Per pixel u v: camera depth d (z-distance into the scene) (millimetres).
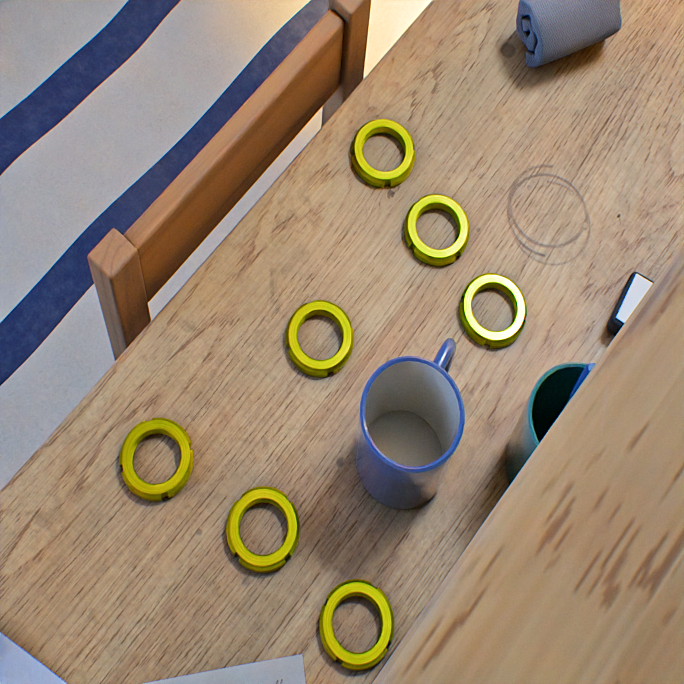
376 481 936
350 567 955
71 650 919
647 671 157
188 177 994
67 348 1797
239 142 1017
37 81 1956
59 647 920
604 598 160
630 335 174
